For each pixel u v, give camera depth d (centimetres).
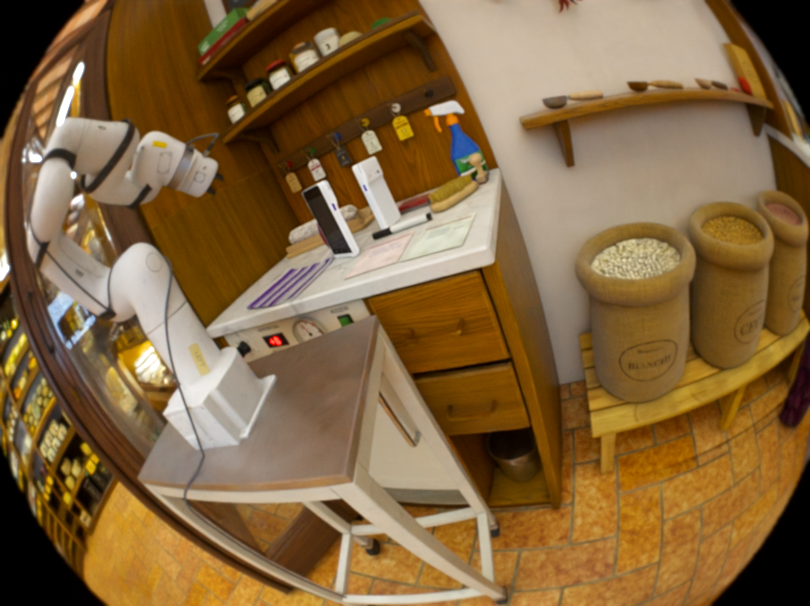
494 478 96.2
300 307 61.2
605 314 70.3
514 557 74.2
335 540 98.8
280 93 77.8
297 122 98.7
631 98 55.0
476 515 77.5
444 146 92.2
